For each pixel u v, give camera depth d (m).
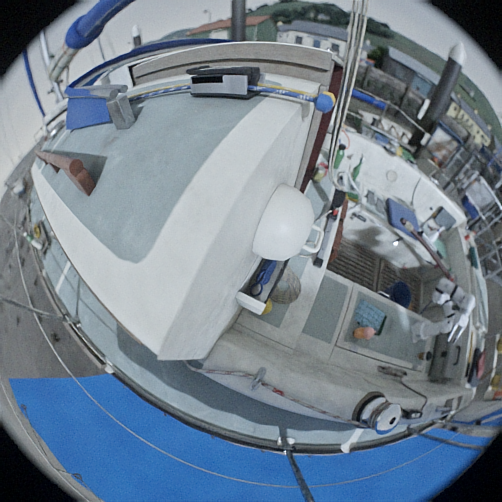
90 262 0.176
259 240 0.318
